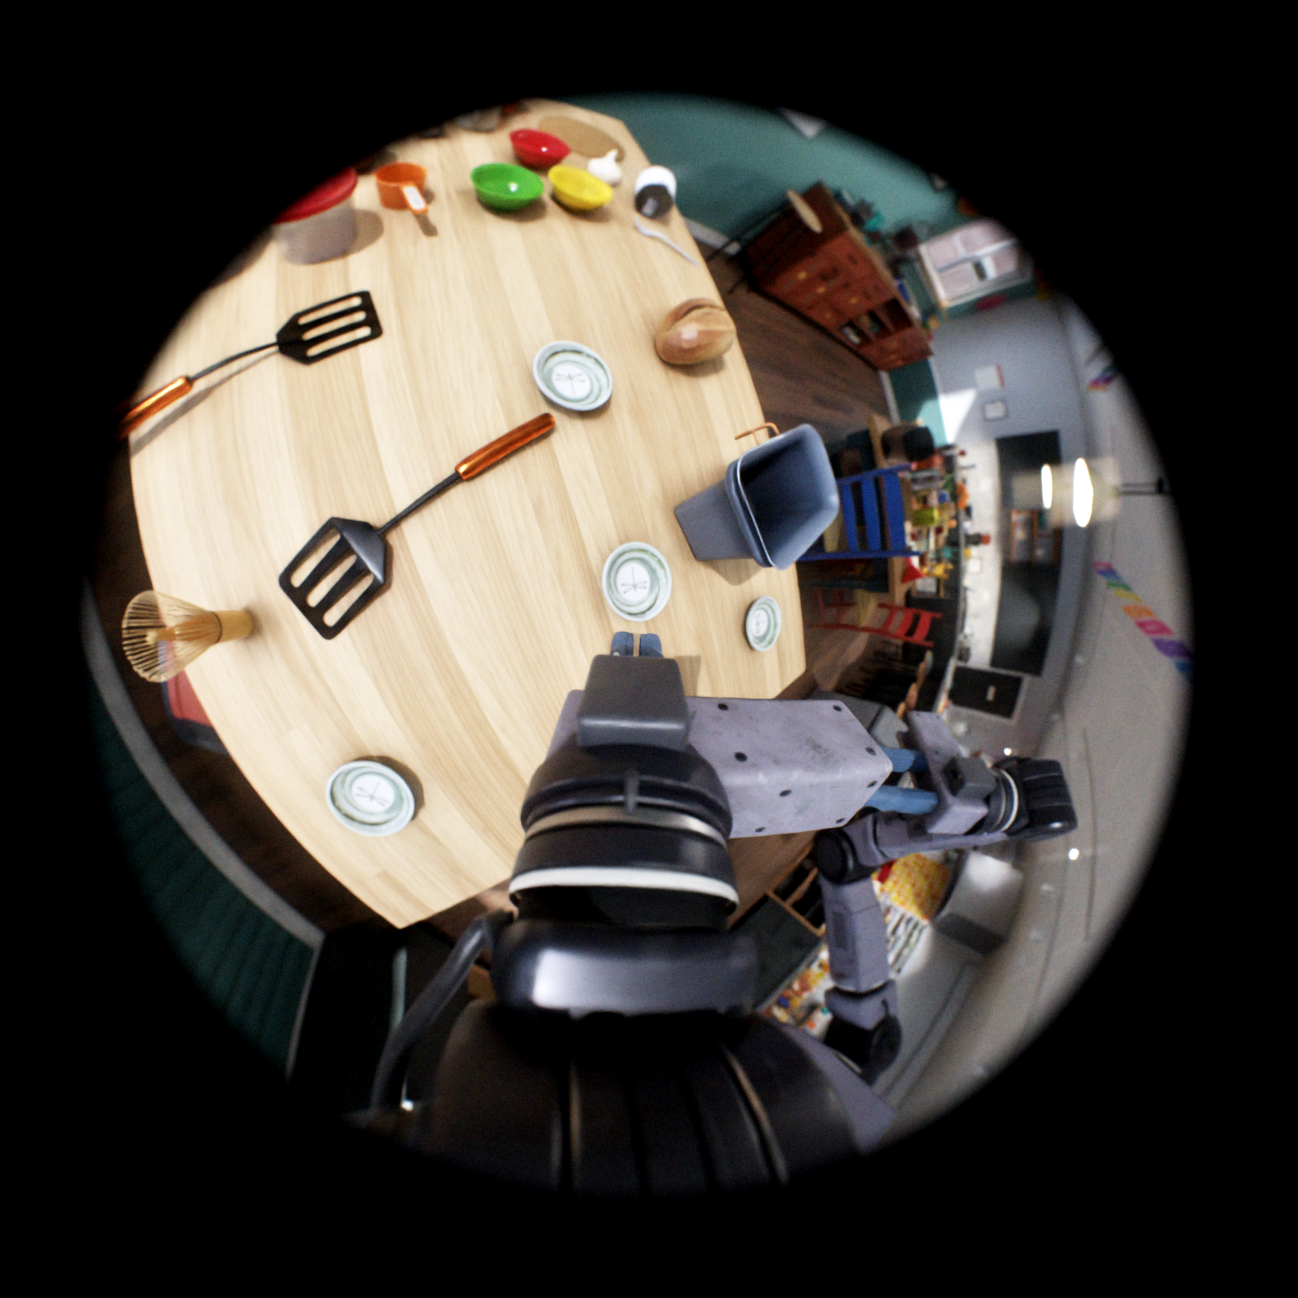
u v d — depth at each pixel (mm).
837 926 307
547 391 243
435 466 228
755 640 474
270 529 158
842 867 331
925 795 177
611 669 92
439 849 279
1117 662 834
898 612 3564
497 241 176
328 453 173
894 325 1646
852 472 1424
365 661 225
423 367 195
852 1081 118
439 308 181
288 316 100
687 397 349
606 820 59
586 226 213
